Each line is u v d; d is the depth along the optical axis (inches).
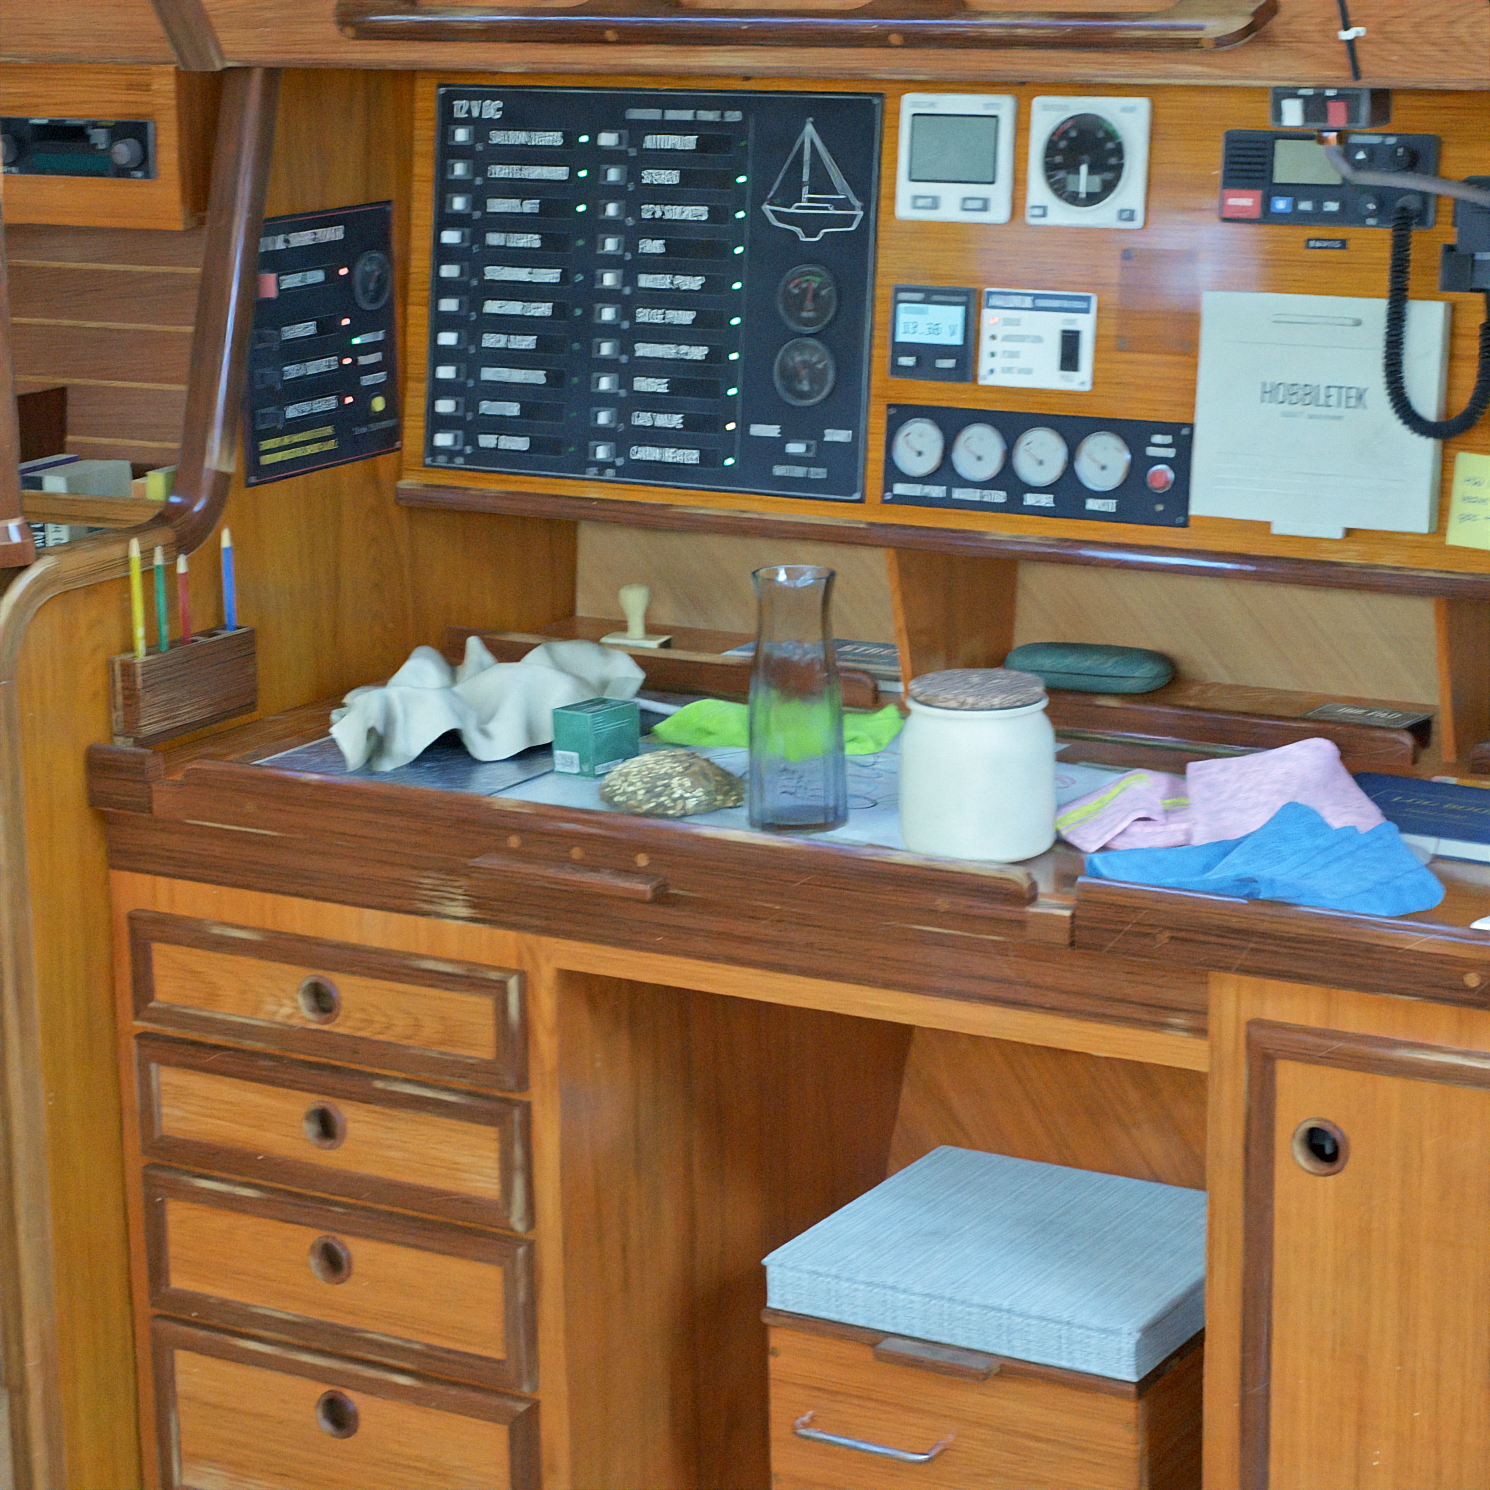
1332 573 121.71
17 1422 127.96
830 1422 120.33
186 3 128.27
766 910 114.79
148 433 160.08
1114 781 117.63
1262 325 121.36
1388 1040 104.76
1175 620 138.31
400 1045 122.37
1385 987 103.94
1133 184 123.94
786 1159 133.80
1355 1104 105.46
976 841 112.70
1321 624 135.44
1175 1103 135.73
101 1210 129.90
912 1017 112.91
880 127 128.87
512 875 116.91
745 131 131.56
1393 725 128.08
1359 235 120.66
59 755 125.50
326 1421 127.53
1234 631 137.17
